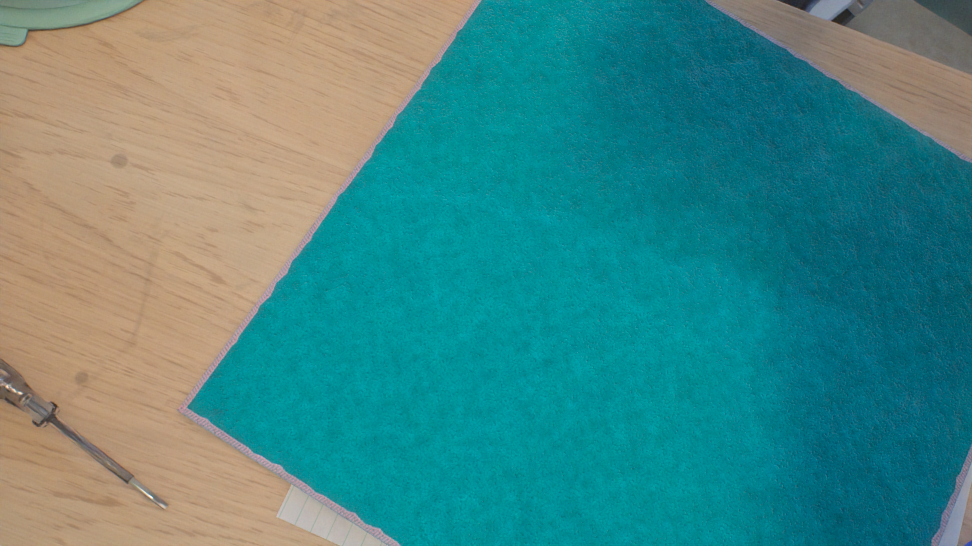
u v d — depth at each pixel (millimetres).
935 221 508
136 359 434
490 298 462
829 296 486
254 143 474
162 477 420
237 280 452
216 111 477
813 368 473
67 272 442
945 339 487
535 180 485
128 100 473
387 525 423
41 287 439
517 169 486
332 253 459
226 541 415
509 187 482
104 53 479
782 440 459
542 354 456
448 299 459
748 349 472
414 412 440
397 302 456
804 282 487
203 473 423
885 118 523
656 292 475
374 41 501
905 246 501
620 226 482
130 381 431
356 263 459
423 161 480
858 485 458
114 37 482
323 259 458
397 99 492
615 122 501
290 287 451
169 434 426
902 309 490
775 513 448
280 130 478
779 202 499
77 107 468
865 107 525
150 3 491
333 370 442
